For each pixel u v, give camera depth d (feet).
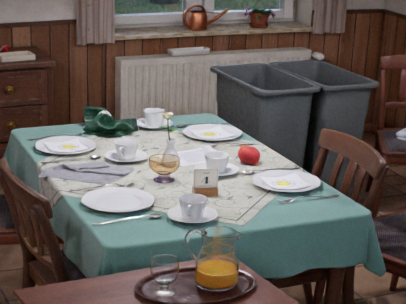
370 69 18.143
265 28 16.866
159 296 7.376
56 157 10.336
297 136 12.665
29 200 8.183
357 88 12.675
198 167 9.992
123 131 11.213
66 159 10.199
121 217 8.685
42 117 14.619
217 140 11.097
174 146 10.837
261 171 10.053
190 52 16.114
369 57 18.011
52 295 7.347
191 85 16.374
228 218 8.722
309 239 8.756
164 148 10.754
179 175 9.863
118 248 8.023
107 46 15.921
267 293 7.496
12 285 11.641
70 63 15.808
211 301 7.257
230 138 11.012
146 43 16.164
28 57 14.277
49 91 14.545
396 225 10.577
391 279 11.672
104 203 8.967
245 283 7.647
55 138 10.867
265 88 13.743
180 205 8.591
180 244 8.232
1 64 13.988
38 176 10.047
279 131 12.502
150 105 16.253
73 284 7.559
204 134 11.249
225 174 9.799
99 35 15.515
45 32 15.394
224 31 16.490
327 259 8.918
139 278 7.715
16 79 14.203
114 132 11.234
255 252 8.576
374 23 17.709
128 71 15.804
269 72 13.572
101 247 8.105
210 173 9.233
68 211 9.026
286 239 8.630
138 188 9.446
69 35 15.582
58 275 8.414
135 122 11.371
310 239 8.761
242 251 8.512
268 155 10.598
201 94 16.511
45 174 9.781
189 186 9.543
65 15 15.410
